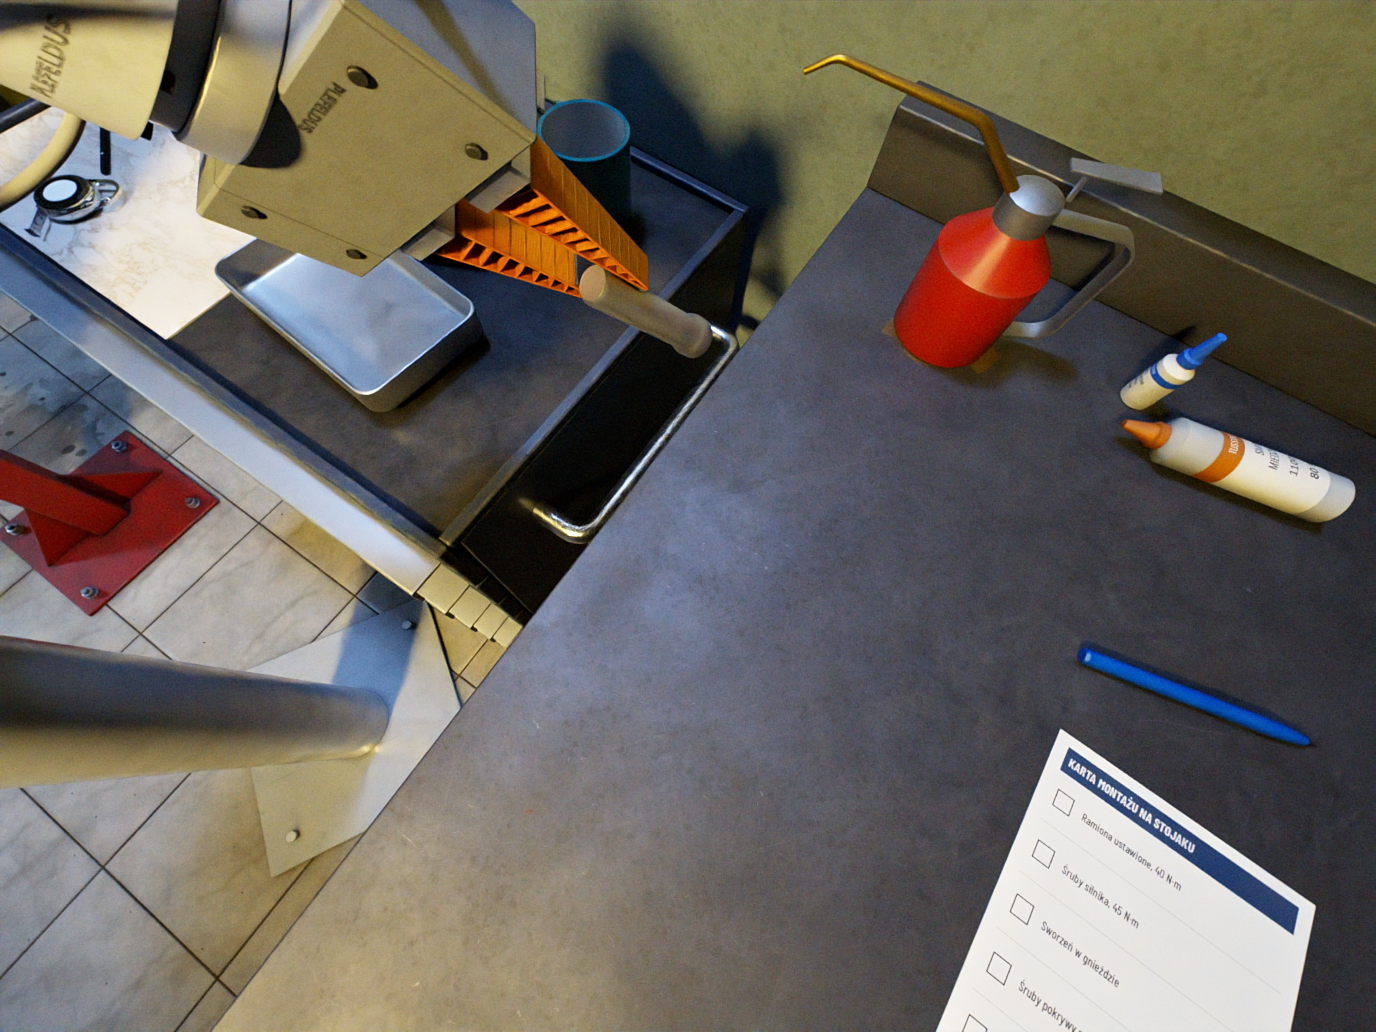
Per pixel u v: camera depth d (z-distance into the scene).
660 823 0.292
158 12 0.146
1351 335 0.379
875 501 0.372
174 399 0.484
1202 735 0.327
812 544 0.357
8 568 1.183
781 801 0.299
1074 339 0.438
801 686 0.323
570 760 0.301
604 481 0.646
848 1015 0.266
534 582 0.627
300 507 0.454
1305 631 0.356
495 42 0.186
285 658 1.137
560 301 0.520
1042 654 0.339
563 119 0.493
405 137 0.193
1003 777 0.311
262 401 0.460
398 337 0.480
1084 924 0.286
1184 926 0.288
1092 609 0.352
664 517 0.358
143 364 0.496
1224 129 0.365
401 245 0.253
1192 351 0.369
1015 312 0.367
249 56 0.165
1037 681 0.333
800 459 0.381
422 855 0.280
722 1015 0.263
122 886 0.988
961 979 0.274
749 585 0.344
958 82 0.427
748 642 0.331
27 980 0.930
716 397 0.396
